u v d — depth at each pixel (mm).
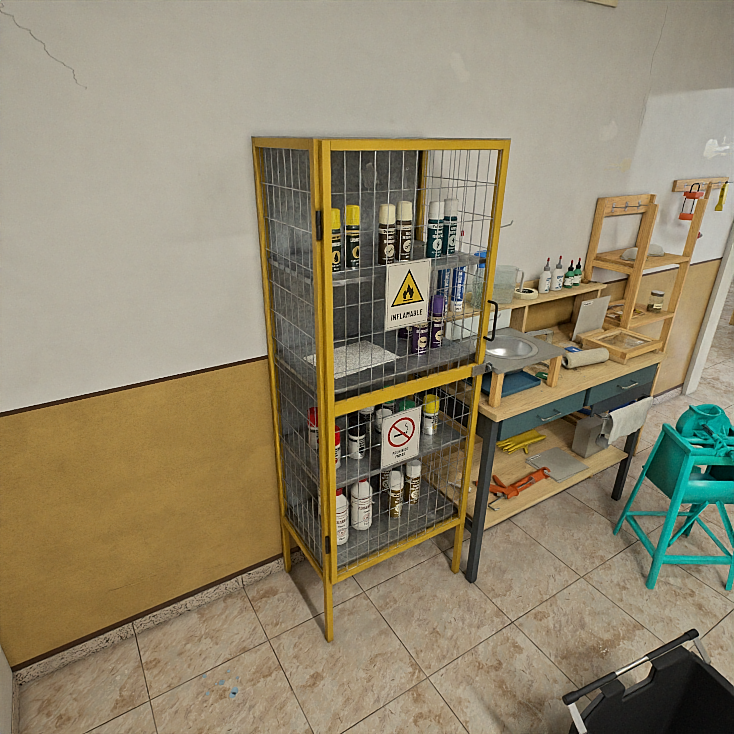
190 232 1507
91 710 1676
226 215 1545
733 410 3568
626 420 2209
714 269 3358
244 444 1882
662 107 2463
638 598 2103
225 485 1904
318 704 1700
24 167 1244
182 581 1960
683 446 1973
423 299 1514
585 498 2683
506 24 1826
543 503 2644
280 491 2021
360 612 2030
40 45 1179
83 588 1745
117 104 1298
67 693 1726
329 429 1496
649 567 2255
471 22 1749
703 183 2869
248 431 1871
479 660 1848
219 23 1353
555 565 2261
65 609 1738
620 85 2252
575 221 2427
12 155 1224
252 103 1469
